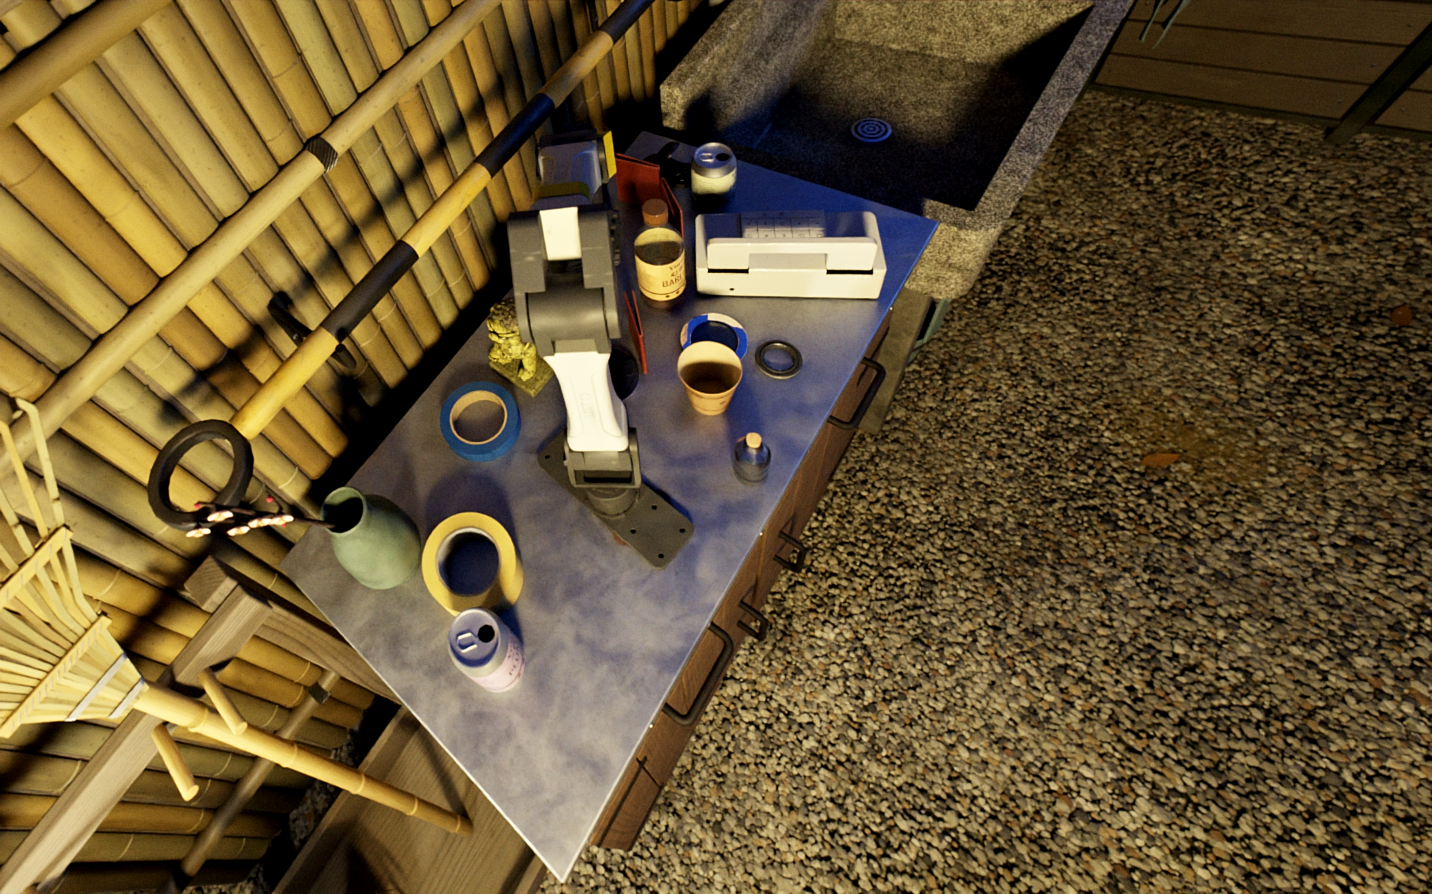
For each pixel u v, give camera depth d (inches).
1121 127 77.57
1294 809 45.89
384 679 33.85
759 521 33.31
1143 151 74.47
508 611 34.11
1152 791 47.89
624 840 44.23
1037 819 47.96
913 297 49.39
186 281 30.77
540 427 39.59
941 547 58.02
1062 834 47.43
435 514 38.23
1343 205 66.12
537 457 38.54
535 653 32.65
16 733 34.35
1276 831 45.47
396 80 35.45
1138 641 51.89
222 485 38.63
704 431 36.71
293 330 37.48
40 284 27.48
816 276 38.01
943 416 64.02
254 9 29.36
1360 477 54.45
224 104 29.99
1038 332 66.19
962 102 55.06
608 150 34.35
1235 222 67.79
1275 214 67.07
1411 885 43.20
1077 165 75.62
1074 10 50.77
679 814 53.14
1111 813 47.40
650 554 33.43
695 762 54.12
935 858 48.10
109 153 27.58
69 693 26.33
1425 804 45.14
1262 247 65.76
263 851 57.25
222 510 25.37
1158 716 49.39
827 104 58.95
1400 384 57.13
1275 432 57.11
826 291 38.77
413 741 59.24
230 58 29.49
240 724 30.26
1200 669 50.65
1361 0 62.01
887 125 55.43
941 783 50.00
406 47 36.88
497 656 29.03
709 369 37.72
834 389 36.07
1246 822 46.01
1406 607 50.22
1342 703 47.80
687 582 32.62
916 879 47.80
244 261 34.07
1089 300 66.85
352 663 44.72
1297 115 69.91
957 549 58.20
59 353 28.77
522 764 30.20
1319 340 60.07
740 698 56.00
